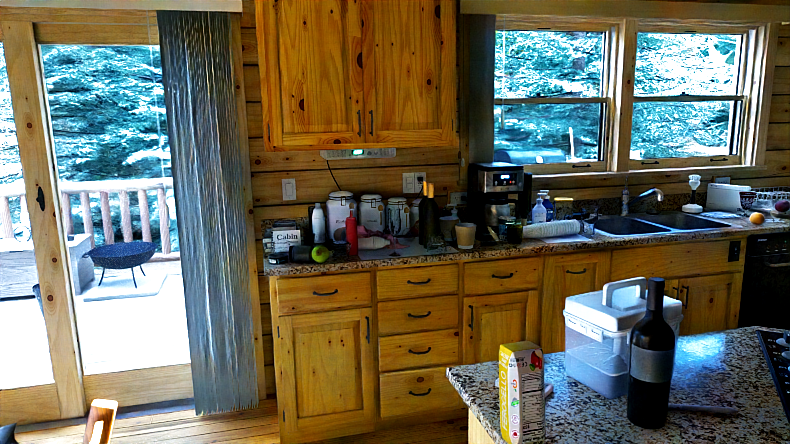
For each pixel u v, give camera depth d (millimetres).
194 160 2718
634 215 3375
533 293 2744
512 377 1046
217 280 2826
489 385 1338
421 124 2741
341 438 2727
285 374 2504
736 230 2942
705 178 3615
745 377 1354
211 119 2665
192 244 2812
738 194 3411
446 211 3039
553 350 2847
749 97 3613
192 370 2877
